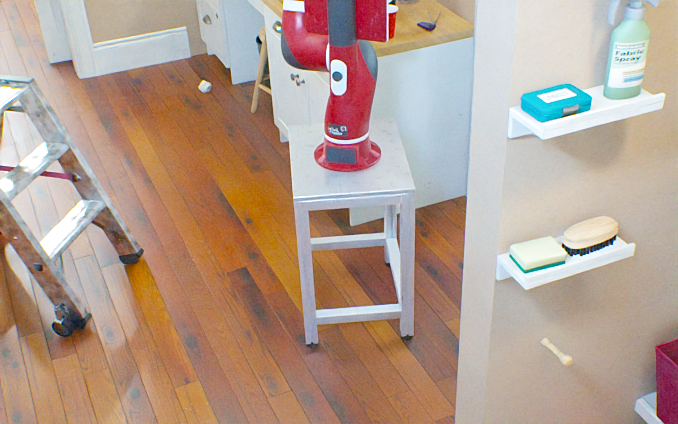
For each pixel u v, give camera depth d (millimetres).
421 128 3377
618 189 1784
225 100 4486
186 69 4824
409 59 3183
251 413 2687
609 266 1909
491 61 1560
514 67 1505
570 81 1573
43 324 3075
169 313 3098
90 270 3326
